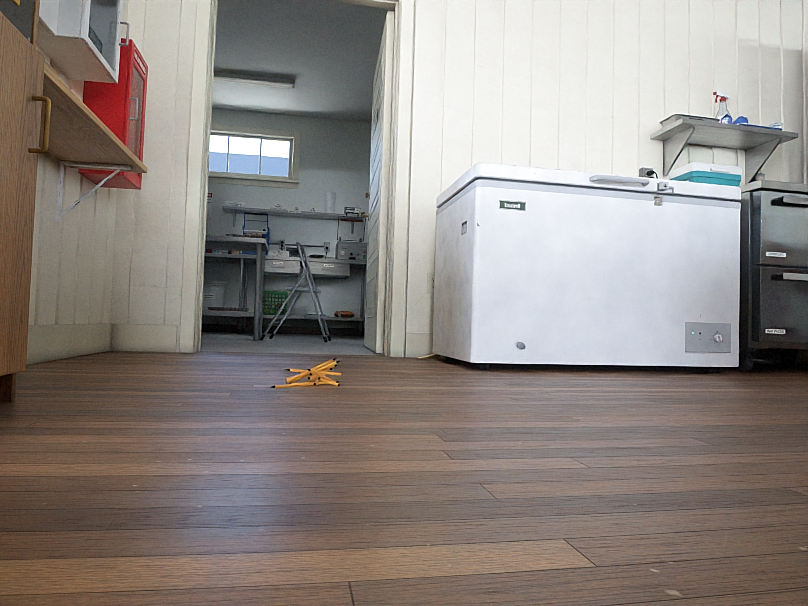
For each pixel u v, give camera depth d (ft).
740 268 8.751
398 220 10.120
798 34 11.976
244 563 1.414
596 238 7.934
